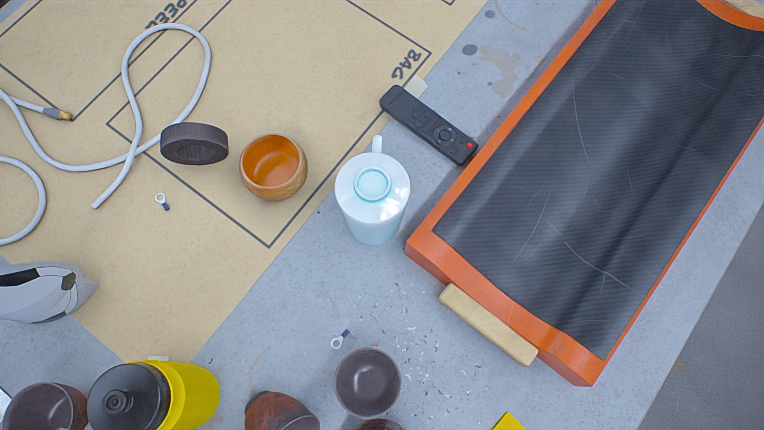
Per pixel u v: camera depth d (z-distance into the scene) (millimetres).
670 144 700
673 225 649
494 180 665
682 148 690
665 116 720
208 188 725
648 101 728
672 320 677
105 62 783
